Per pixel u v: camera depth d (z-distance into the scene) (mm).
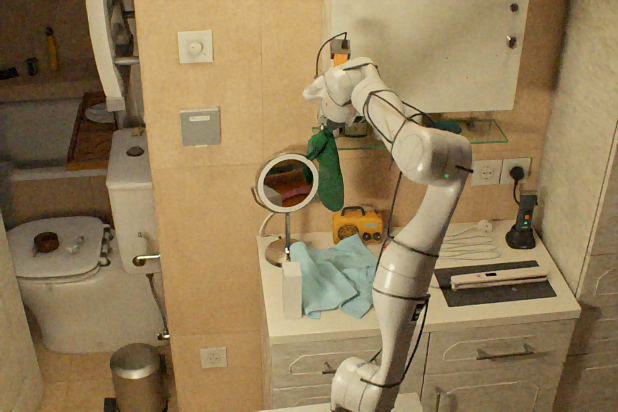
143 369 2685
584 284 2098
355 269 2177
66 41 4050
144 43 1981
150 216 2701
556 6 2061
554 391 2261
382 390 1374
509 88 1988
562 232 2200
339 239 2292
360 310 2073
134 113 3255
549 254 2299
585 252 2064
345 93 1550
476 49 1918
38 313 2970
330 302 2096
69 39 4047
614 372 2313
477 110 2012
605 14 1858
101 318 2992
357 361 1426
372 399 1377
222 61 2035
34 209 3446
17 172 3352
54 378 2984
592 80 1956
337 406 1430
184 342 2539
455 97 1984
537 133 2273
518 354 2103
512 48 1898
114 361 2713
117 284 2930
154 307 3026
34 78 3916
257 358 2616
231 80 2068
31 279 2795
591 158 1995
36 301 2888
